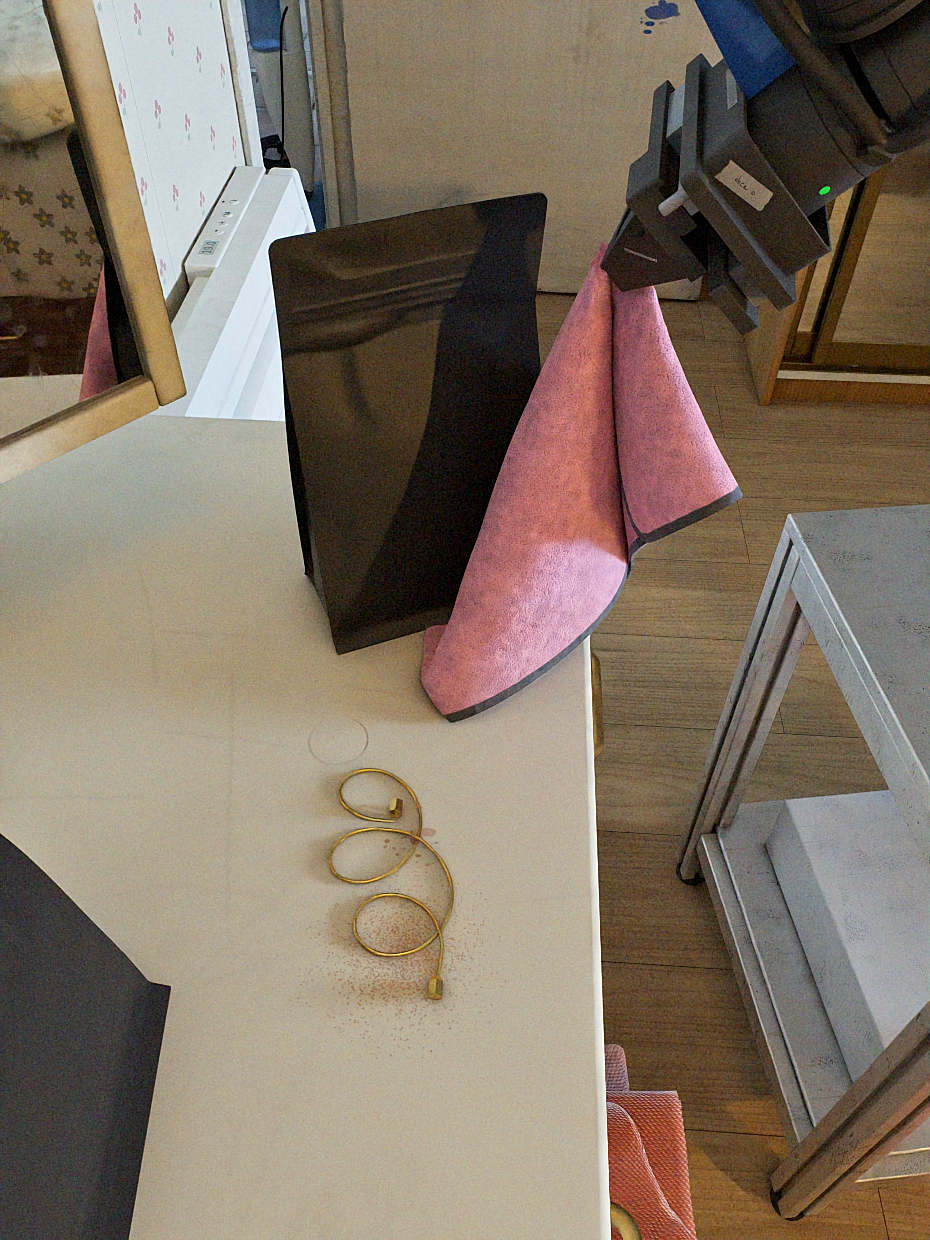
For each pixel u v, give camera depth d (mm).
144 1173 387
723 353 2216
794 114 358
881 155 355
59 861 481
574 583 516
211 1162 390
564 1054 421
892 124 352
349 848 488
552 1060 419
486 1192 384
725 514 1827
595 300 442
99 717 542
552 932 459
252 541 644
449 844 490
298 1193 383
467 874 479
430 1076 414
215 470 695
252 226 1204
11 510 661
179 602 604
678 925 1260
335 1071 415
